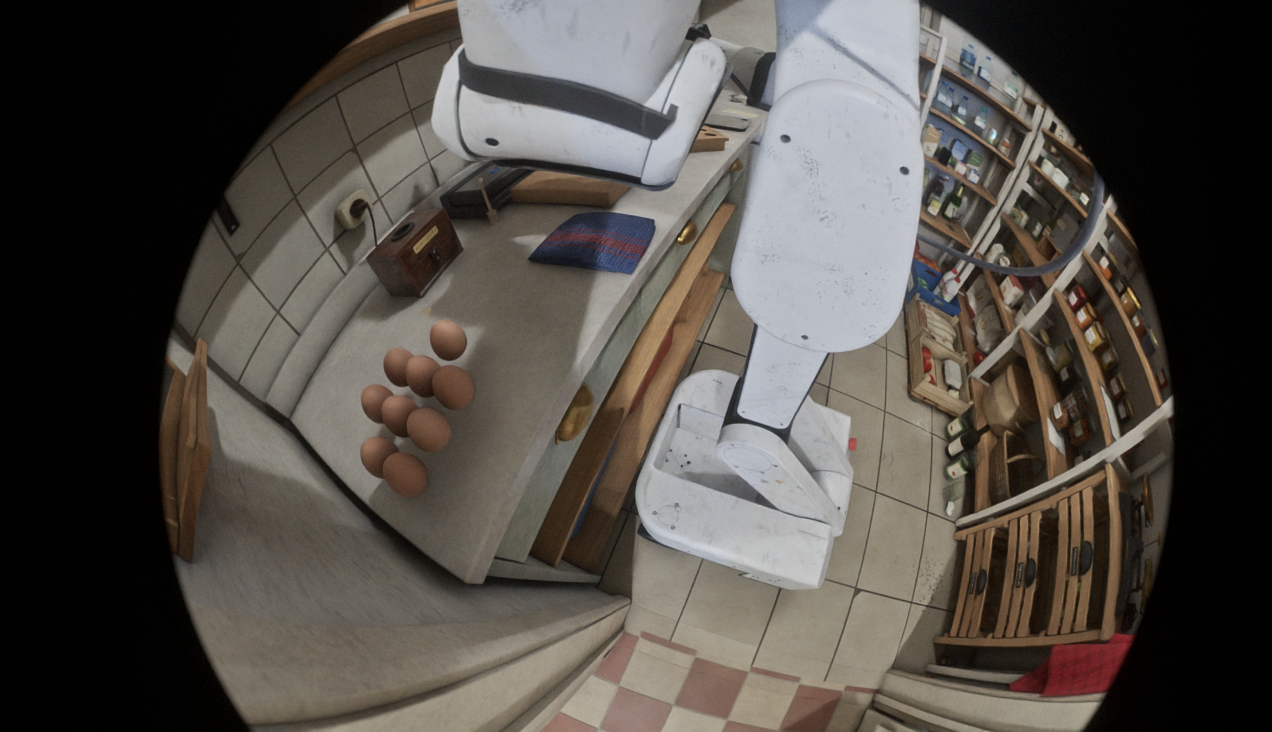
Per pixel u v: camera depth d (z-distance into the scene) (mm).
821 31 85
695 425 1066
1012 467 1079
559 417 401
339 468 342
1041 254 791
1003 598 698
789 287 269
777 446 607
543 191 525
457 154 108
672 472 1058
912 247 183
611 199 522
